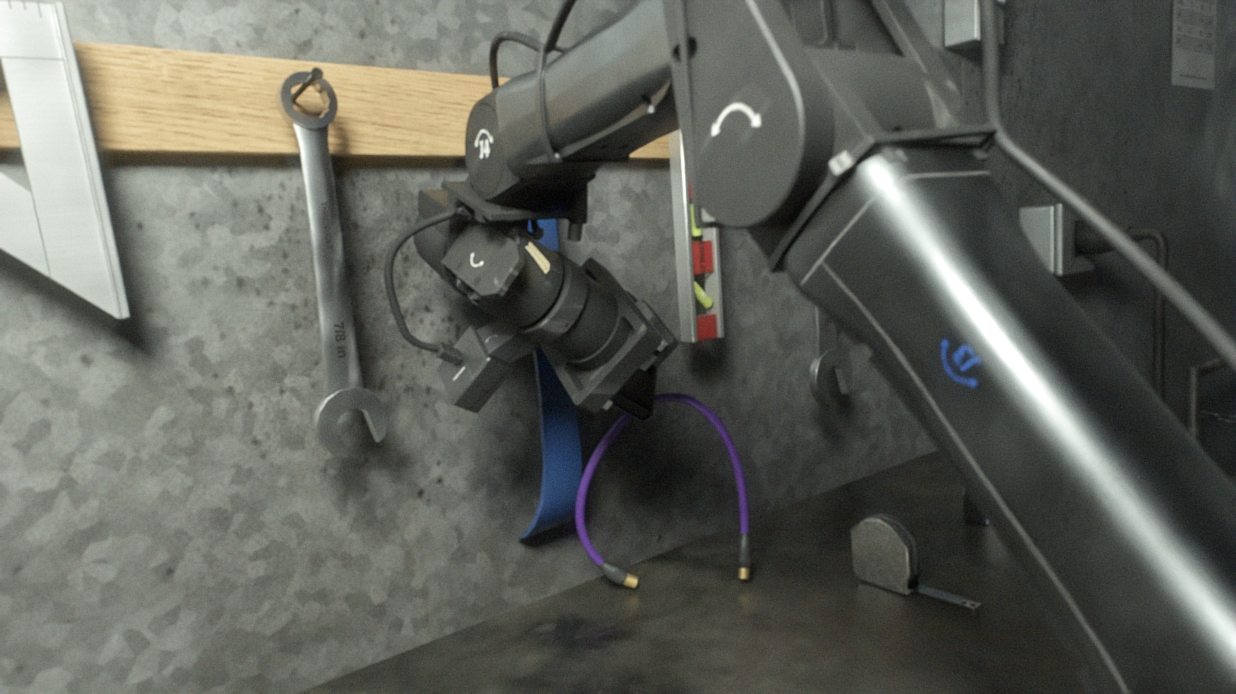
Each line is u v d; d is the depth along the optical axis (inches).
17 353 20.41
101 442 21.55
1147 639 8.35
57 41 18.94
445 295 27.21
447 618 27.89
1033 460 9.11
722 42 11.40
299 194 24.25
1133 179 60.21
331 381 22.69
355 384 23.10
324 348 22.61
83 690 21.62
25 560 20.73
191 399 22.77
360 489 25.80
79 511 21.34
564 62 16.07
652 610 25.44
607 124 15.60
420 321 26.71
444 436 27.48
